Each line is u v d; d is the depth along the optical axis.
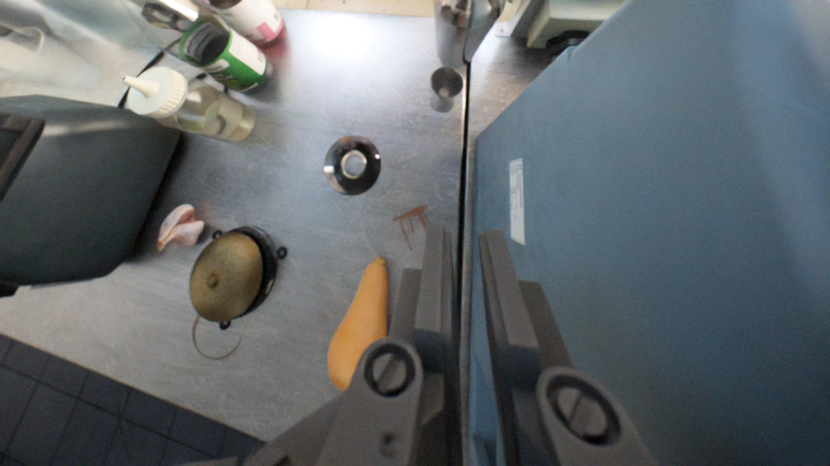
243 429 0.337
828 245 0.054
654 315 0.088
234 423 0.340
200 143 0.492
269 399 0.344
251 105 0.507
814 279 0.054
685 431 0.075
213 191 0.456
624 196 0.105
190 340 0.380
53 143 0.337
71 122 0.354
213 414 0.346
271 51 0.548
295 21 0.568
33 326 0.415
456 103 0.454
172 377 0.367
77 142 0.355
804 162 0.059
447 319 0.061
